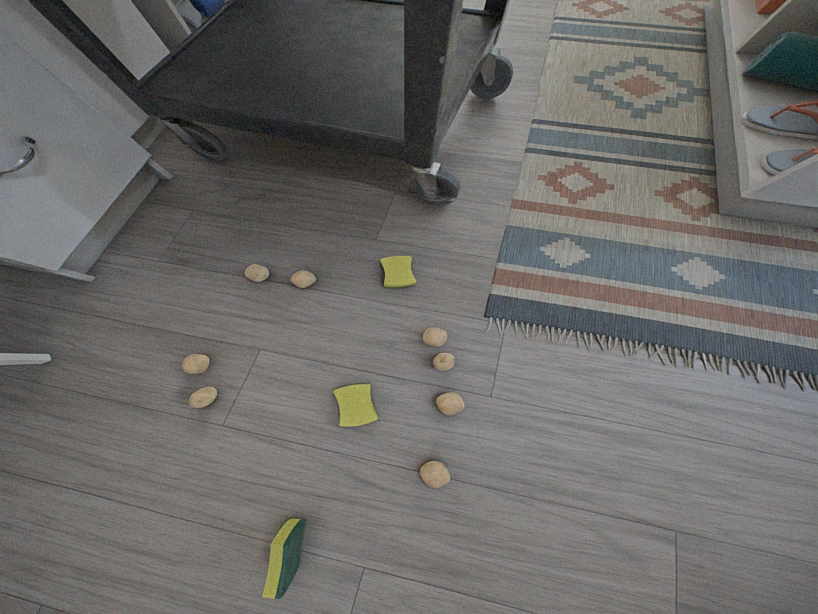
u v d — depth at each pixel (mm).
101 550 471
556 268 628
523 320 588
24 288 645
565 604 434
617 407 530
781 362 548
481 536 466
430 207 698
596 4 975
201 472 507
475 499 484
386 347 579
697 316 583
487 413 531
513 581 445
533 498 483
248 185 735
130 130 695
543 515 474
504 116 803
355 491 492
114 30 611
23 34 498
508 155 752
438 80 383
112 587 453
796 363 546
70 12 476
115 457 519
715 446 504
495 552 458
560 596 437
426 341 551
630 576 444
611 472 494
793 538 456
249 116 554
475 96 834
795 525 462
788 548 452
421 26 327
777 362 548
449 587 444
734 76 685
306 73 596
